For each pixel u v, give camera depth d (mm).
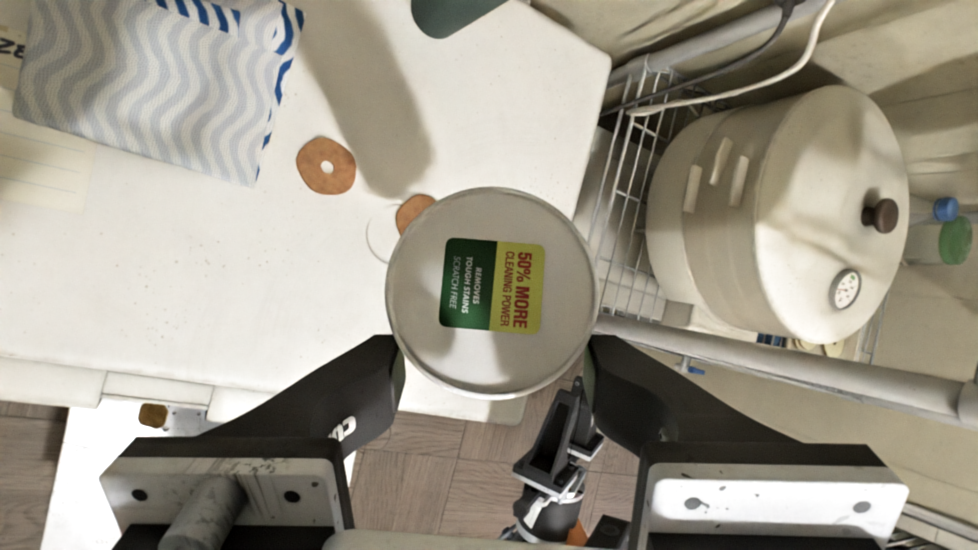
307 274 477
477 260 163
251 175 444
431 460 1589
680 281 715
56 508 781
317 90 469
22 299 386
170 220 425
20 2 373
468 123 539
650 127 1014
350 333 500
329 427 137
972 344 1000
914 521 1032
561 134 594
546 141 585
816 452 97
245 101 439
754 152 608
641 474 101
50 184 388
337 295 491
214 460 99
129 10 398
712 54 729
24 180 381
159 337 428
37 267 388
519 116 567
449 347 159
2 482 1123
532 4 720
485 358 159
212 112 428
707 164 661
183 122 419
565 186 602
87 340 406
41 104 374
